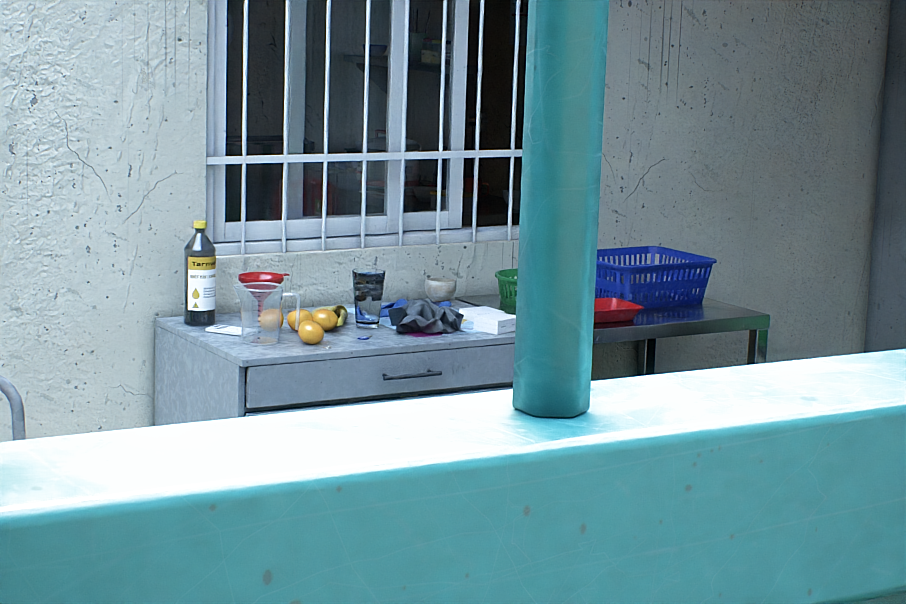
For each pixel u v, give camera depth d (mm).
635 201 5581
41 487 272
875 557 351
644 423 323
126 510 269
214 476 281
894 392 355
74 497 268
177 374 4706
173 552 274
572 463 310
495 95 8085
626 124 5515
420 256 5223
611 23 5424
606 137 5485
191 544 276
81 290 4719
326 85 4986
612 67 5453
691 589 329
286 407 4453
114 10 4637
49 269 4665
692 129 5646
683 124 5625
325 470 287
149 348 4843
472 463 300
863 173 6041
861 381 364
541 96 316
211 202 4889
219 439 302
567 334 322
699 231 5729
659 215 5638
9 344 4645
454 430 314
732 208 5782
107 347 4782
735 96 5711
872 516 349
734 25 5661
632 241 5602
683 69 5589
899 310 6024
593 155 319
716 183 5731
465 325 4858
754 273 5874
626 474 316
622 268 5116
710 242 5759
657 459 319
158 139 4756
